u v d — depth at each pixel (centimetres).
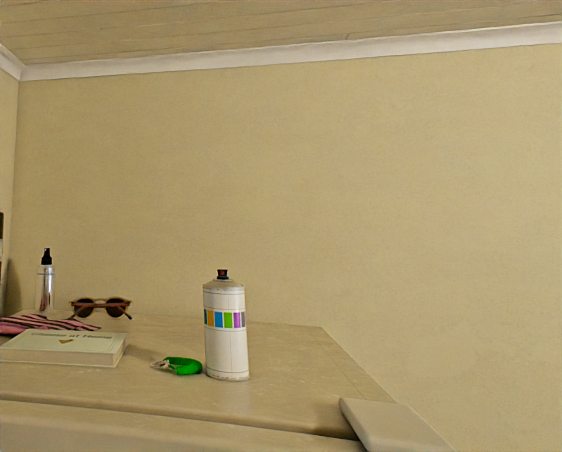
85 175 138.7
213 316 73.5
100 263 132.5
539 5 107.6
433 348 111.3
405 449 49.1
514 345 108.3
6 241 138.0
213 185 129.6
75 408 60.5
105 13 111.3
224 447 52.1
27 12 111.1
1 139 137.0
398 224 117.6
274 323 115.6
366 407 58.0
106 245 133.1
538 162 114.0
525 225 112.1
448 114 120.1
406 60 124.8
